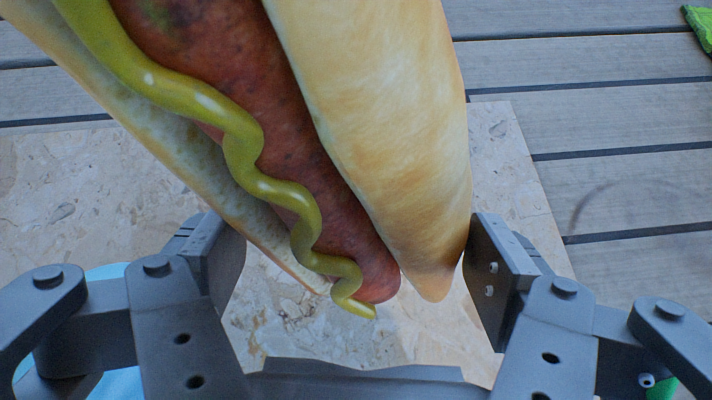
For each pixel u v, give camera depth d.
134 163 0.241
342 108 0.061
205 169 0.085
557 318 0.082
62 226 0.222
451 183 0.094
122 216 0.226
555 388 0.059
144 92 0.055
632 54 0.301
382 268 0.130
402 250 0.104
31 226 0.221
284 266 0.127
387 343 0.200
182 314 0.068
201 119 0.059
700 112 0.278
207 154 0.084
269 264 0.216
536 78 0.286
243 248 0.133
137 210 0.228
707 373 0.070
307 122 0.076
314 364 0.070
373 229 0.113
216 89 0.061
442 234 0.108
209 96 0.057
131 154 0.244
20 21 0.054
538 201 0.239
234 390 0.055
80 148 0.245
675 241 0.233
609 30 0.315
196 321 0.067
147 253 0.217
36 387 0.084
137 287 0.083
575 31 0.313
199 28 0.053
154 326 0.065
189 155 0.080
